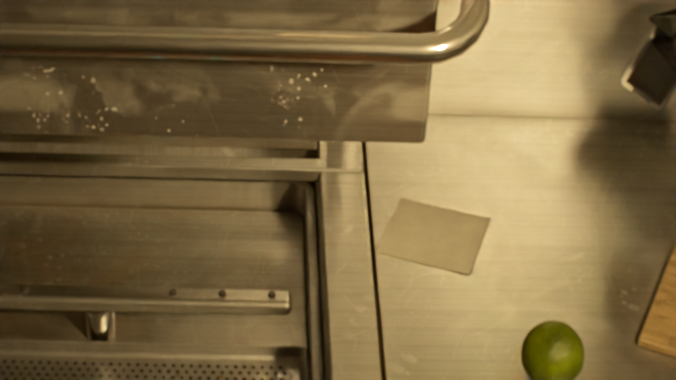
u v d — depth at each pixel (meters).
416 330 1.939
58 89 1.431
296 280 2.177
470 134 2.252
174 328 2.091
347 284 2.003
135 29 1.331
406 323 1.948
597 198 2.157
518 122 2.281
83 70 1.422
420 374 1.882
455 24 1.357
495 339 1.935
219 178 2.174
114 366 2.041
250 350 2.062
